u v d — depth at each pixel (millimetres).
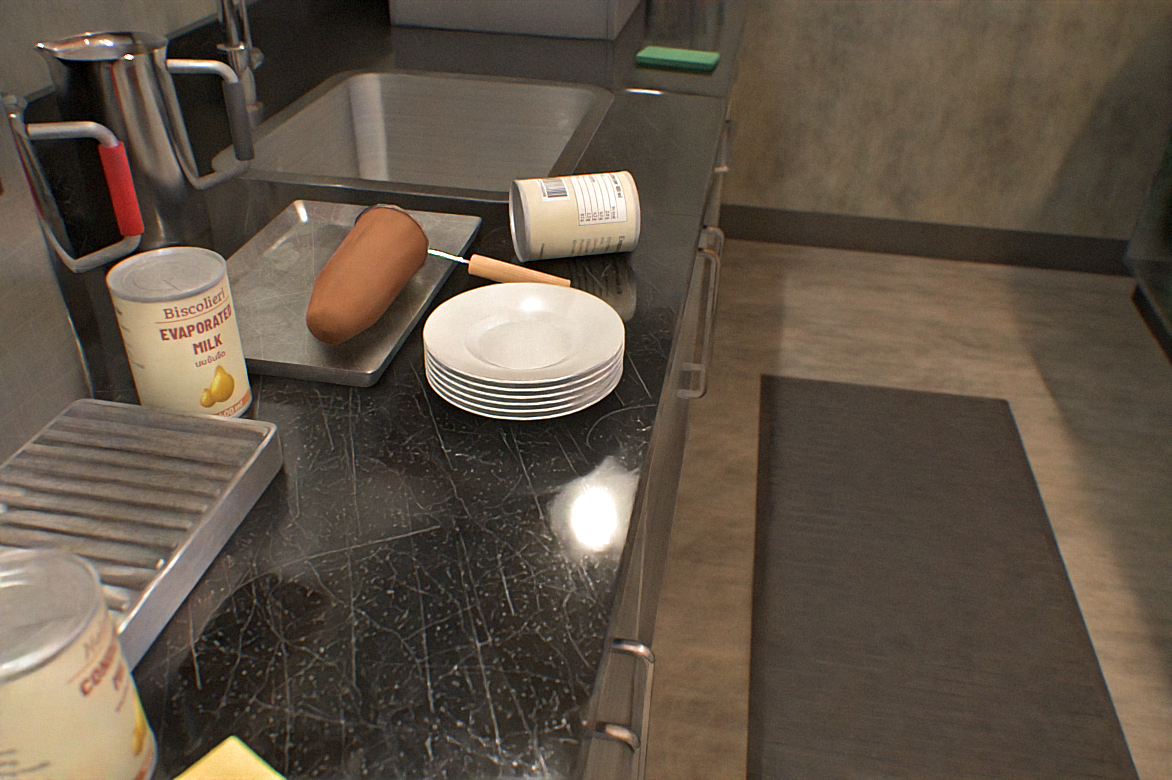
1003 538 1959
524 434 701
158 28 1230
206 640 535
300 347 795
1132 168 2803
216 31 1321
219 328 670
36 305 622
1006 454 2200
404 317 840
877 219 3025
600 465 672
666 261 944
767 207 3071
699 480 2104
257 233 981
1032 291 2885
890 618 1770
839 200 3015
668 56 1545
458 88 1453
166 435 636
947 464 2164
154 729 486
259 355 783
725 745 1543
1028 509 2036
